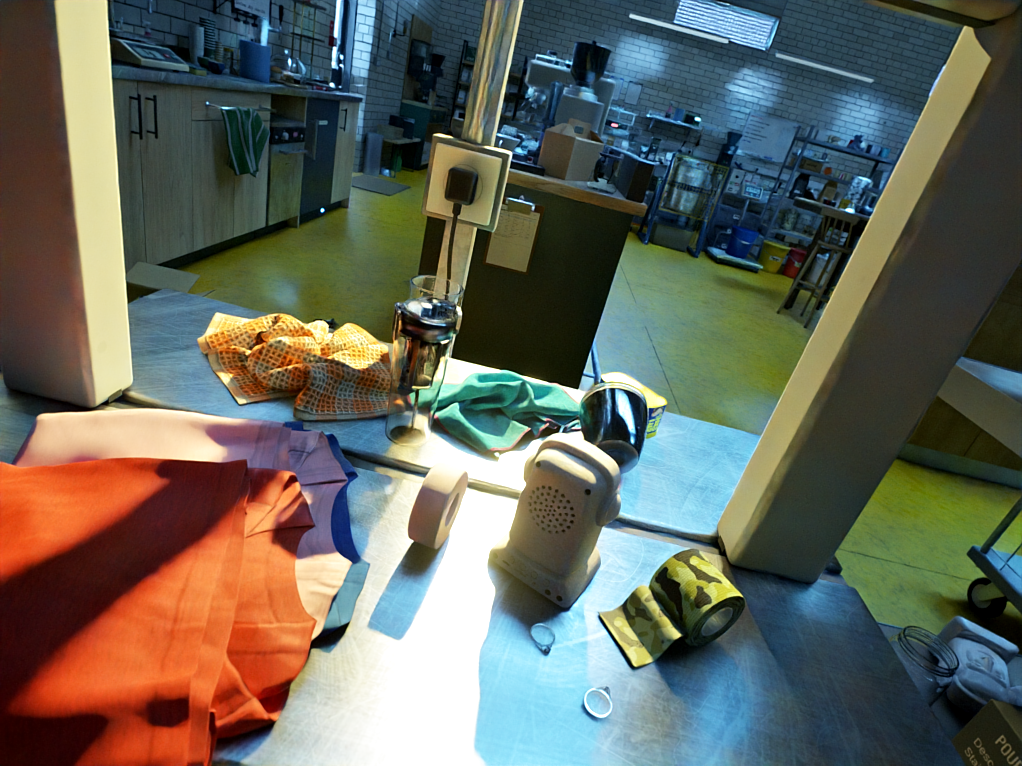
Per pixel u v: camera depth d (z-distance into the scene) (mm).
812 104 8762
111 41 2112
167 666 305
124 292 516
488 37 645
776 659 439
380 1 6103
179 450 458
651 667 405
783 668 432
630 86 8865
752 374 3415
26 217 438
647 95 8910
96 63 422
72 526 363
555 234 1925
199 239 2823
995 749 522
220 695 301
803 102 8761
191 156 2595
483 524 502
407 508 498
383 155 7614
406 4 6986
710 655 427
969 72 363
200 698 291
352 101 4330
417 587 421
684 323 4091
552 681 377
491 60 653
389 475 546
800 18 8298
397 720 329
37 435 432
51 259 451
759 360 3706
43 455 422
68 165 422
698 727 370
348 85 6328
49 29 380
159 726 280
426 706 341
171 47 3127
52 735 267
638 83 8825
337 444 555
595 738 348
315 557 408
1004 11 332
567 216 1896
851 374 435
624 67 8772
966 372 603
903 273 399
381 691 343
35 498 373
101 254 476
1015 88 346
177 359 630
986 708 542
